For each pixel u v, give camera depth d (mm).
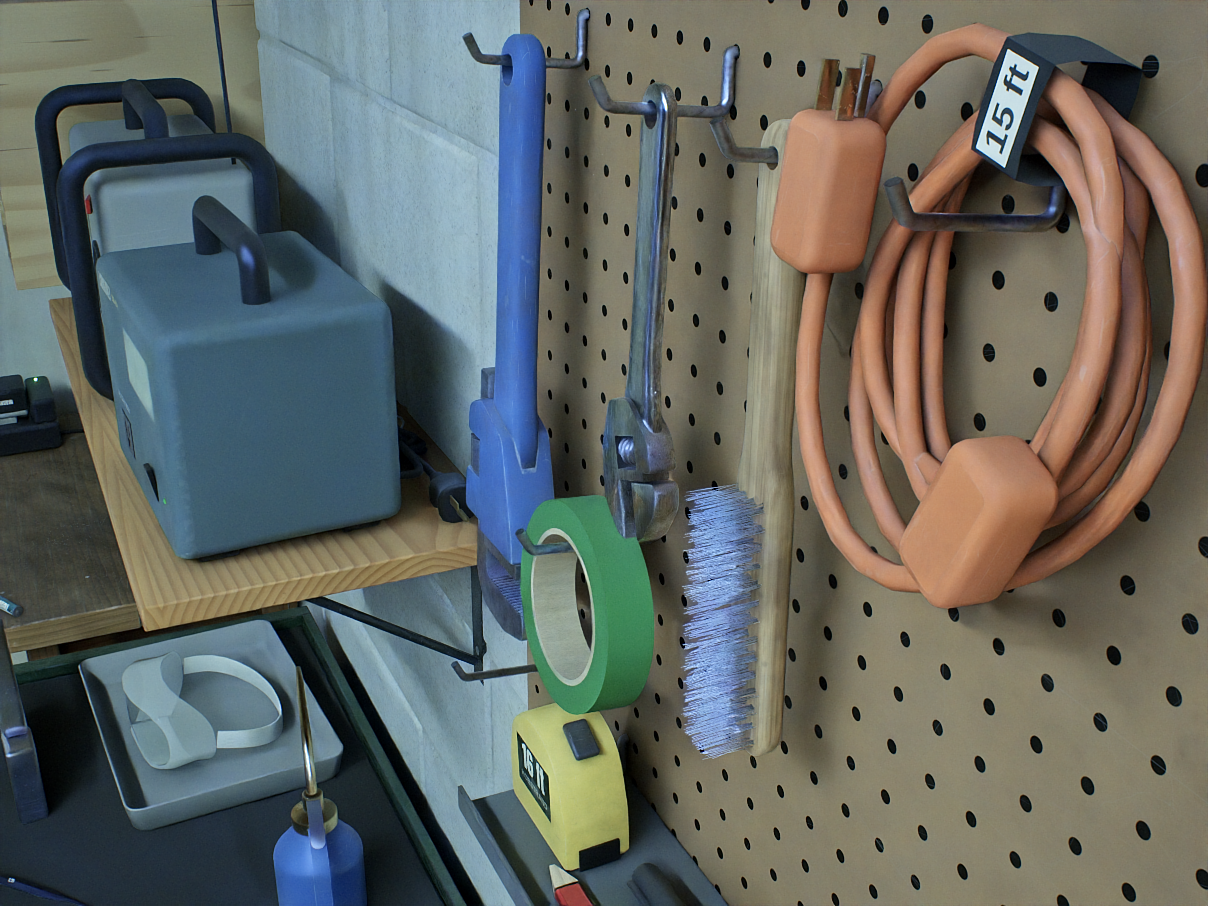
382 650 1468
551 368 830
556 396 830
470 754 1216
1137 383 377
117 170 1205
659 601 742
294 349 917
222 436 916
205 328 889
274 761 1424
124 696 1528
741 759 683
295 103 1424
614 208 712
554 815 737
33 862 1278
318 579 950
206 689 1543
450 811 1316
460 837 1298
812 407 491
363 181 1228
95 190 1170
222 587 929
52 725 1479
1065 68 408
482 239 964
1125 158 366
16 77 1457
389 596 1397
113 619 1713
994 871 506
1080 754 452
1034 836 481
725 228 611
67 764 1417
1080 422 371
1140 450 371
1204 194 369
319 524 975
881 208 503
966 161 405
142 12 1485
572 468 825
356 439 964
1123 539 419
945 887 537
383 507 994
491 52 891
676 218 651
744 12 566
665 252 588
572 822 730
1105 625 432
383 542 992
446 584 1197
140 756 1427
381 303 942
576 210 757
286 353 915
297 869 1169
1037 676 466
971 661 499
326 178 1354
